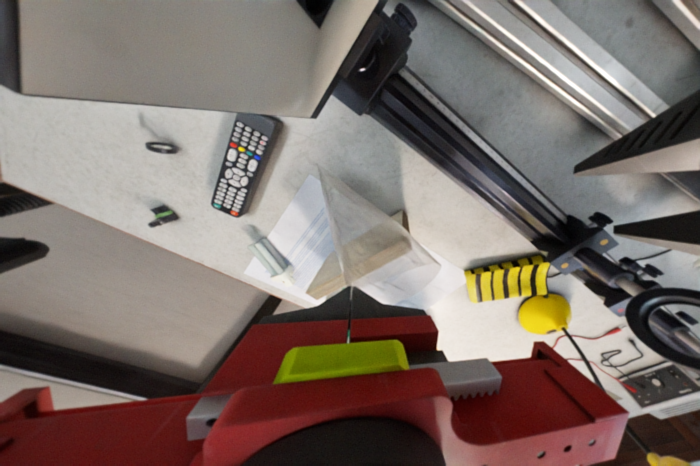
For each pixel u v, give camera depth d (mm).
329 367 52
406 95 189
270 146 279
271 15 62
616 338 521
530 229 287
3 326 535
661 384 544
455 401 67
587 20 227
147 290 756
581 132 283
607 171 81
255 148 276
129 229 365
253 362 64
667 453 1123
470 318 484
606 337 519
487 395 69
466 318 484
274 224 359
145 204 341
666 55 241
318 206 341
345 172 312
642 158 70
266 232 367
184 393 617
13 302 570
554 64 211
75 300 638
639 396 567
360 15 105
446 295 445
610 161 78
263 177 317
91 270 707
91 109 272
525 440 58
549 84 241
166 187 326
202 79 57
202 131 285
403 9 165
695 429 1194
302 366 52
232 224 359
